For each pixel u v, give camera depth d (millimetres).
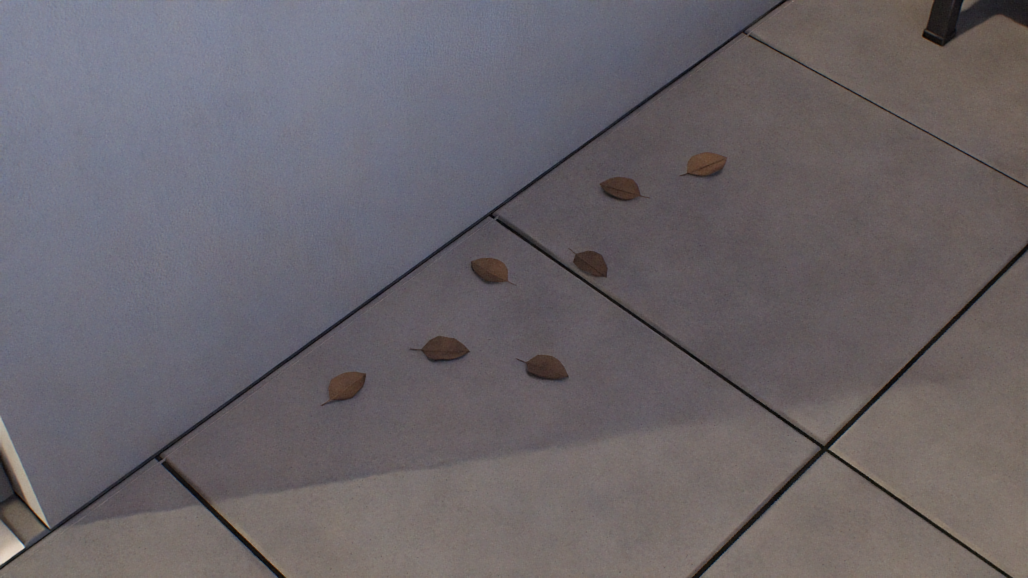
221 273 1409
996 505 1434
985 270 1652
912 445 1485
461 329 1598
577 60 1688
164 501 1446
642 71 1818
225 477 1465
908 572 1383
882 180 1756
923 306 1615
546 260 1669
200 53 1229
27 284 1223
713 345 1579
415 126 1518
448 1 1446
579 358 1568
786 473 1463
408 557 1399
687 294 1630
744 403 1524
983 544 1404
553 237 1694
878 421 1507
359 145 1464
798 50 1930
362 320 1608
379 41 1399
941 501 1438
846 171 1767
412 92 1482
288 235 1456
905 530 1416
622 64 1771
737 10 1921
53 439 1355
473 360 1567
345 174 1472
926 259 1665
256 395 1537
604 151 1795
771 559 1394
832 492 1447
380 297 1631
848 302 1620
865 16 1979
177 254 1346
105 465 1435
